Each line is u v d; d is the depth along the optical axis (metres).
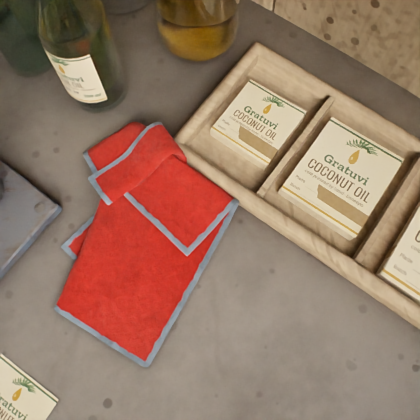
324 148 0.385
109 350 0.346
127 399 0.334
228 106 0.414
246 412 0.331
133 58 0.440
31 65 0.437
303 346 0.347
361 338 0.349
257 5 0.463
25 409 0.329
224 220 0.379
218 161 0.395
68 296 0.350
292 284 0.364
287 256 0.372
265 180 0.371
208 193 0.367
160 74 0.433
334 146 0.385
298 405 0.332
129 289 0.352
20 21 0.457
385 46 0.402
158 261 0.362
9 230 0.364
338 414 0.330
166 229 0.368
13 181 0.378
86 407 0.331
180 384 0.337
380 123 0.391
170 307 0.354
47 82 0.430
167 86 0.429
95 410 0.331
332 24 0.422
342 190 0.371
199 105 0.421
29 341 0.347
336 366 0.342
